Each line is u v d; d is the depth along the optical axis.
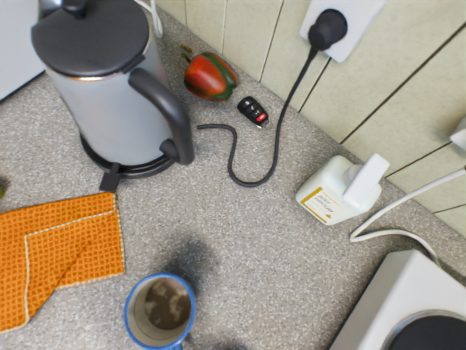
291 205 0.465
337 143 0.512
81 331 0.381
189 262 0.422
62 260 0.396
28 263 0.398
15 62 0.452
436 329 0.337
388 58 0.347
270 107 0.528
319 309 0.414
